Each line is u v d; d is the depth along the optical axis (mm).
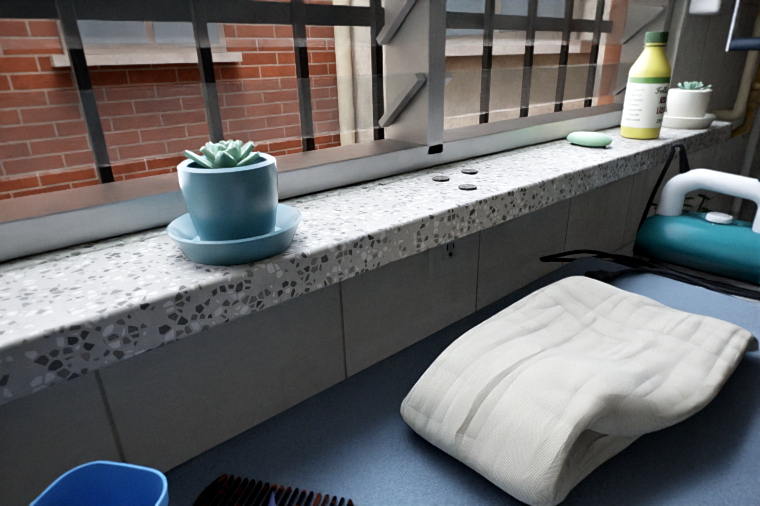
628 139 787
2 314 280
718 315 581
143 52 2455
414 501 349
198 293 312
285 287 355
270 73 2964
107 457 426
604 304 508
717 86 1171
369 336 605
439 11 560
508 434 327
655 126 772
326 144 3371
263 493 354
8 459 374
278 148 3139
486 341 408
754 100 1193
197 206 333
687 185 721
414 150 595
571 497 349
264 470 379
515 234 760
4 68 2151
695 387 371
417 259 624
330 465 382
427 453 391
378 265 412
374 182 555
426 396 379
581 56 2010
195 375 461
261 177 336
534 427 322
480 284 735
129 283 315
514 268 786
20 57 2176
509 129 716
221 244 323
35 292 306
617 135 828
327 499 348
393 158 576
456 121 2612
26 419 375
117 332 285
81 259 356
